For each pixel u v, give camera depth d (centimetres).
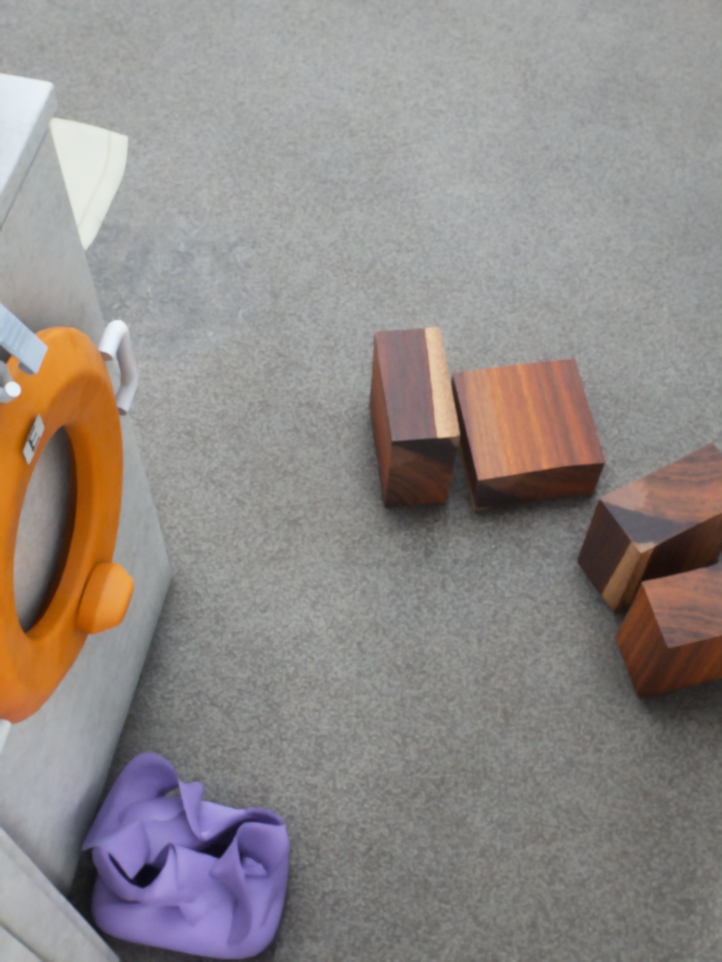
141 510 130.5
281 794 137.1
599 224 177.8
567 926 130.7
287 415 161.3
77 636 104.4
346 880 132.7
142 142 184.2
